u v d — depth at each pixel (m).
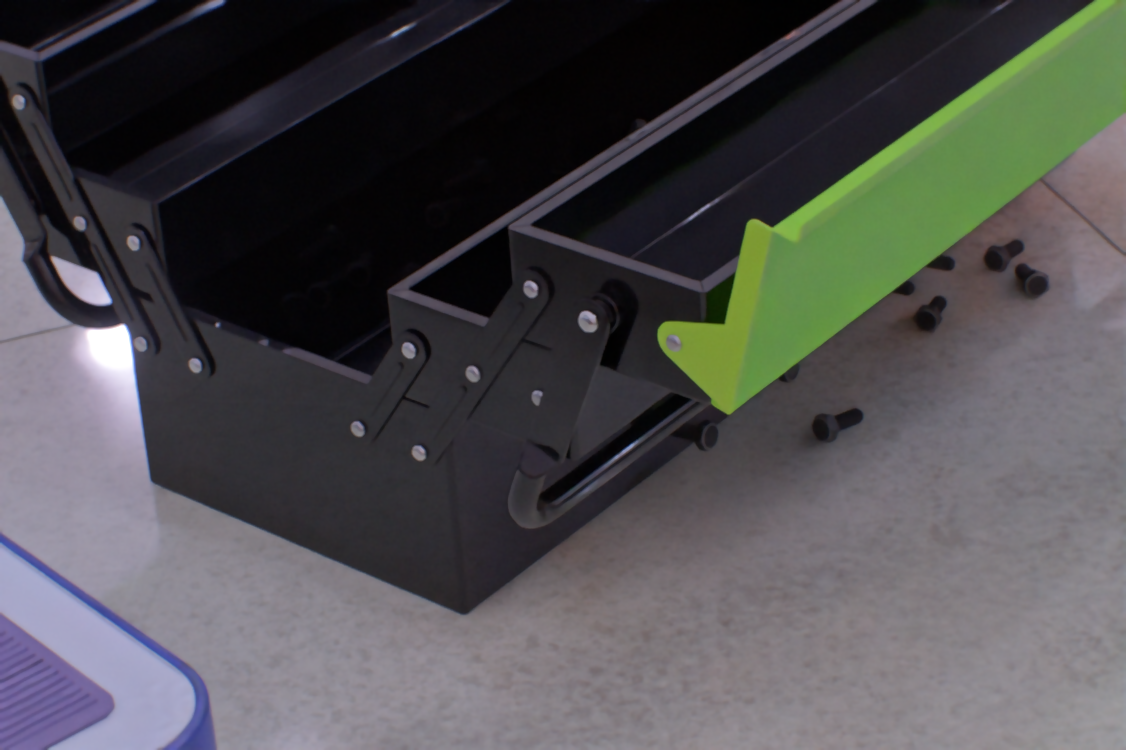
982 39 1.552
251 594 1.473
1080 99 1.418
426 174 1.660
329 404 1.439
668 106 1.816
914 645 1.407
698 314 1.264
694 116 1.387
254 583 1.480
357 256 1.635
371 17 1.693
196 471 1.528
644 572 1.468
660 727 1.369
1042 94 1.376
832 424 1.543
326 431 1.450
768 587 1.452
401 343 1.384
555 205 1.326
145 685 1.165
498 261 1.437
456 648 1.427
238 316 1.576
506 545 1.456
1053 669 1.385
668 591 1.454
